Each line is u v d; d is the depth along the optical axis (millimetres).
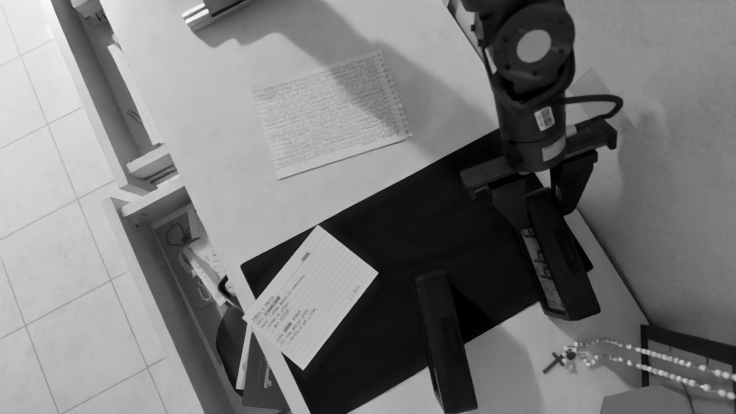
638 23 298
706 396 332
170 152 500
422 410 445
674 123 312
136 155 589
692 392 352
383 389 448
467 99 510
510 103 295
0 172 1284
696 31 261
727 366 307
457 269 472
